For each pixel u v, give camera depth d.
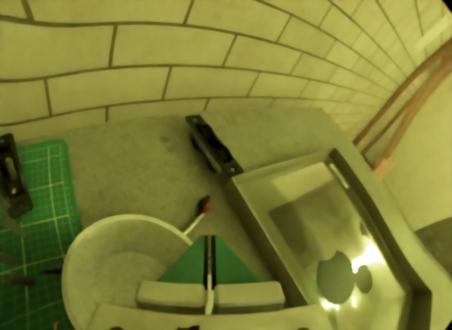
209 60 0.419
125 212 0.267
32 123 0.302
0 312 0.143
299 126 0.556
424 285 0.333
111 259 0.209
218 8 0.321
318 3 0.381
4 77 0.222
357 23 0.487
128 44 0.305
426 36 0.774
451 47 0.970
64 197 0.240
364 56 0.665
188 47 0.370
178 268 0.092
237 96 0.557
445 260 2.007
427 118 1.930
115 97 0.379
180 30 0.331
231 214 0.323
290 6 0.369
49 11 0.197
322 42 0.511
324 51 0.549
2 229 0.180
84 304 0.142
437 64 1.324
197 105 0.515
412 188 2.230
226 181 0.358
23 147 0.247
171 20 0.305
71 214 0.232
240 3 0.327
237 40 0.404
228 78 0.488
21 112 0.273
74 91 0.315
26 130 0.303
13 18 0.185
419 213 2.168
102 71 0.319
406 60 0.903
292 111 0.595
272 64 0.512
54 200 0.231
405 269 0.361
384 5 0.466
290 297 0.259
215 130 0.424
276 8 0.364
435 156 1.929
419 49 0.865
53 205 0.226
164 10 0.283
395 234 0.451
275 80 0.572
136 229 0.197
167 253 0.214
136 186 0.295
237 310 0.069
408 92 1.583
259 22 0.383
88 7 0.216
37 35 0.208
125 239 0.204
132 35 0.294
